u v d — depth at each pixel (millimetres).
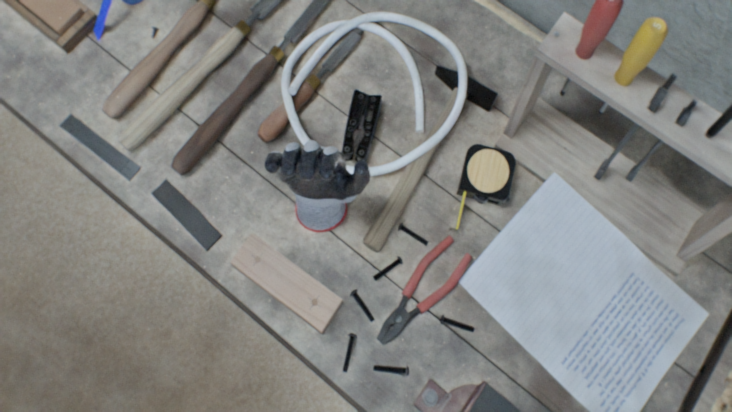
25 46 1067
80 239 1883
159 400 1744
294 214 982
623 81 796
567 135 1017
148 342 1792
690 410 936
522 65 1070
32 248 1873
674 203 983
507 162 965
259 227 974
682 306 945
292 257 960
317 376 1768
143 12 1092
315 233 973
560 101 1050
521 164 1005
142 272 1855
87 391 1749
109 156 1003
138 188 992
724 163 773
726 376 944
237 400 1746
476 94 1026
